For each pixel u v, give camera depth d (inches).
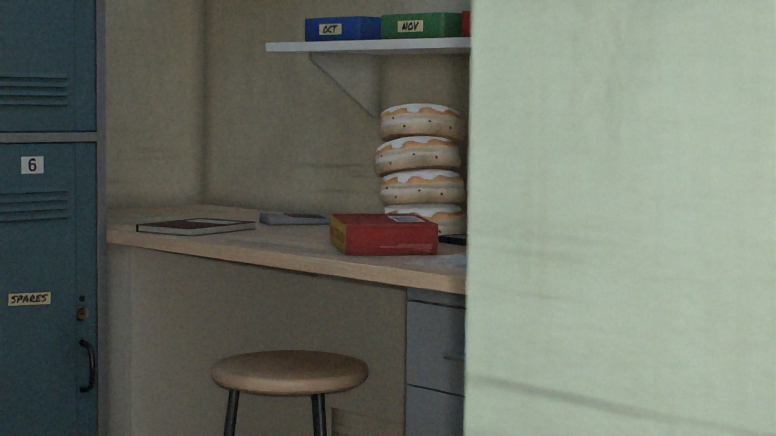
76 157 113.10
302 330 128.31
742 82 33.01
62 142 117.99
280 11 134.58
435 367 90.69
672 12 34.28
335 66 121.43
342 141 129.33
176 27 140.68
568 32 36.57
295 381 106.43
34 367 111.70
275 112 135.86
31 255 110.81
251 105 138.40
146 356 116.18
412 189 110.23
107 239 115.41
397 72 123.82
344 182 129.42
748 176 33.03
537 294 37.76
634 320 35.55
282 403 127.20
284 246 104.25
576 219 36.69
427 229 99.56
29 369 111.40
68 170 112.66
